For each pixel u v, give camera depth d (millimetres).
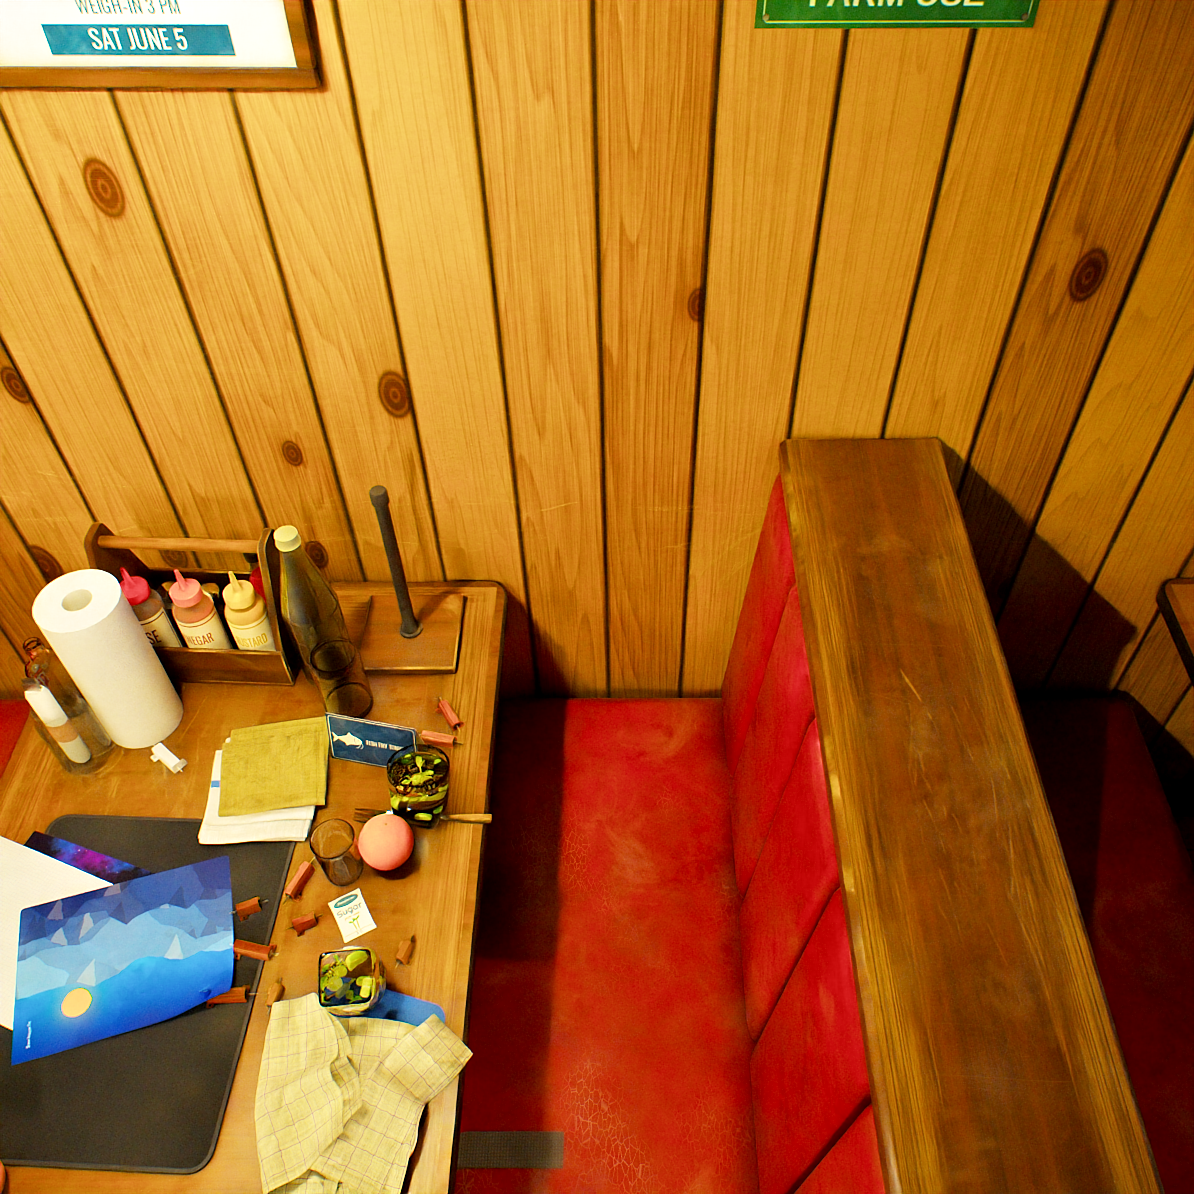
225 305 1460
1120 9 1165
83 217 1365
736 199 1335
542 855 1845
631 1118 1560
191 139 1287
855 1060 1073
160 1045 1349
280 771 1595
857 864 1149
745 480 1688
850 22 1177
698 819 1884
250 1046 1350
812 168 1304
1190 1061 1598
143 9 1169
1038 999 1050
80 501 1740
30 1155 1268
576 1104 1574
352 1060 1328
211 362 1531
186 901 1475
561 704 2058
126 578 1608
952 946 1087
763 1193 1447
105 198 1345
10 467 1687
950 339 1486
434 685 1717
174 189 1335
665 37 1192
